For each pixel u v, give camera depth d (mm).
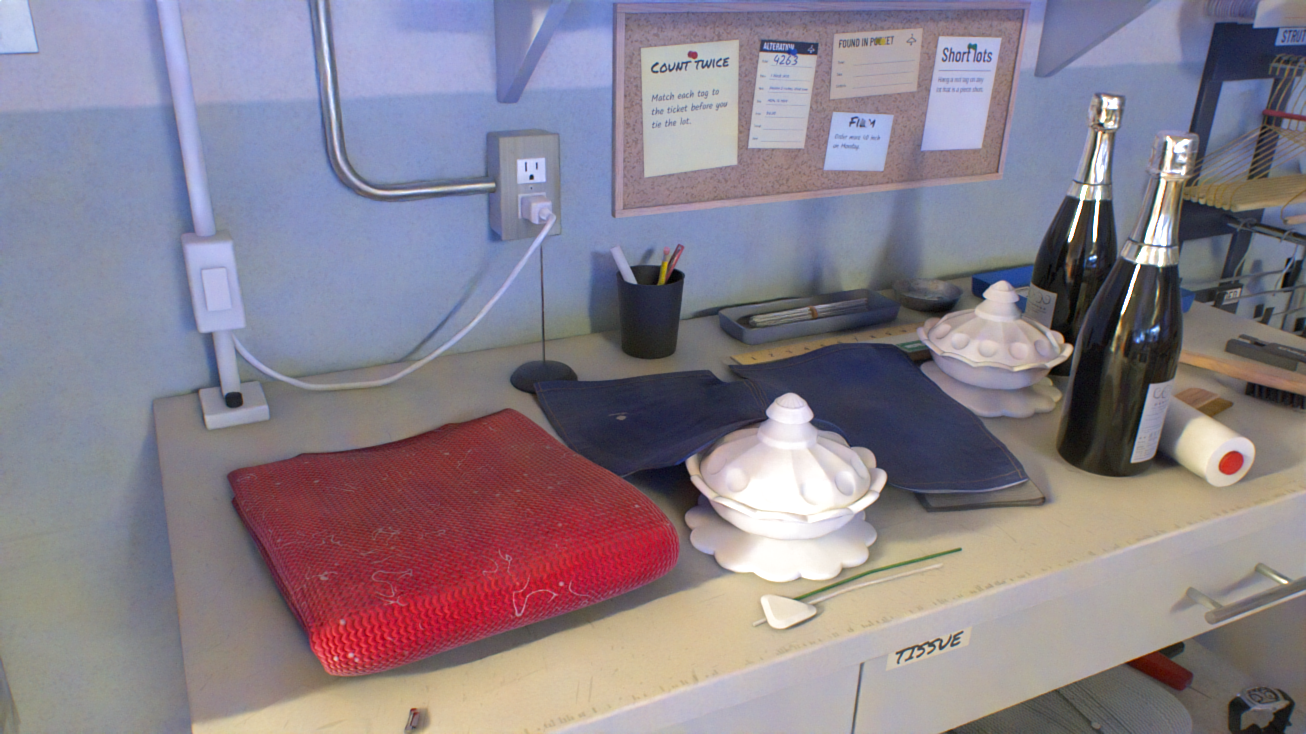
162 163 1007
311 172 1072
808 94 1292
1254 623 1424
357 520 768
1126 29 1503
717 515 866
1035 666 897
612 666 700
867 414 1051
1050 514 901
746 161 1291
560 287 1254
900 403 1085
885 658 797
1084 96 1517
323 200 1089
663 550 765
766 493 789
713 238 1325
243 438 999
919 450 990
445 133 1119
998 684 882
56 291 1009
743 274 1368
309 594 685
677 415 1058
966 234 1519
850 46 1292
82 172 979
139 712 1224
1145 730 1272
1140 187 1648
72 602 1137
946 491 916
